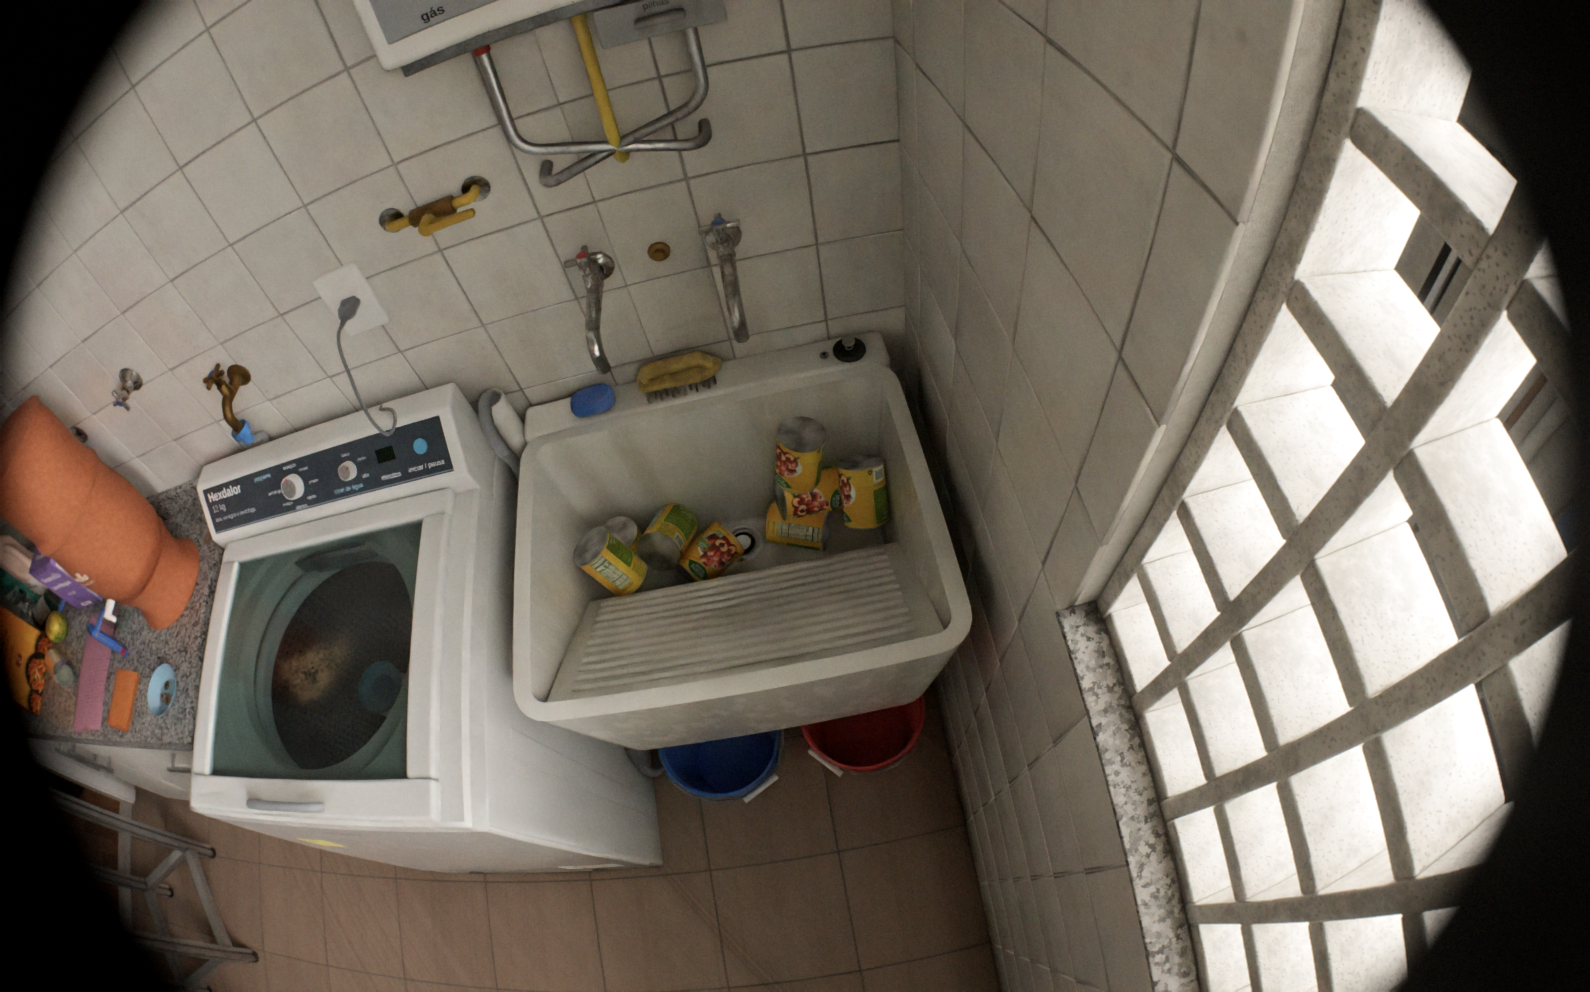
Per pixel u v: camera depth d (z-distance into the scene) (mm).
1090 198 394
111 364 815
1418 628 249
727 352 1127
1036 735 775
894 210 940
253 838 1571
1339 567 278
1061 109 391
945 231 753
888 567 1067
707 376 1073
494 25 495
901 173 885
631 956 1376
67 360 765
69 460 735
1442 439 201
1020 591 763
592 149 723
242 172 661
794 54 726
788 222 935
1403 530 279
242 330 866
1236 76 216
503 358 1052
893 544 1135
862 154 857
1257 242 266
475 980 1344
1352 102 179
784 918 1402
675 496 1240
